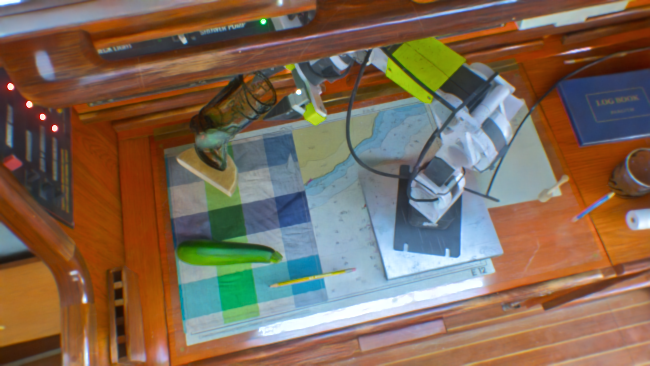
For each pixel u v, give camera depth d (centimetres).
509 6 41.4
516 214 100.5
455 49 95.4
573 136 107.0
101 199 93.1
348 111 68.2
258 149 106.7
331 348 109.8
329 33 40.3
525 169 104.2
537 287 92.2
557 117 108.9
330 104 111.0
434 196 84.4
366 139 107.5
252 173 104.5
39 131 73.7
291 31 40.2
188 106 108.2
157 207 102.3
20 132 68.2
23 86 38.6
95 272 83.8
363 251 98.0
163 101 90.9
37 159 71.4
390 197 100.4
